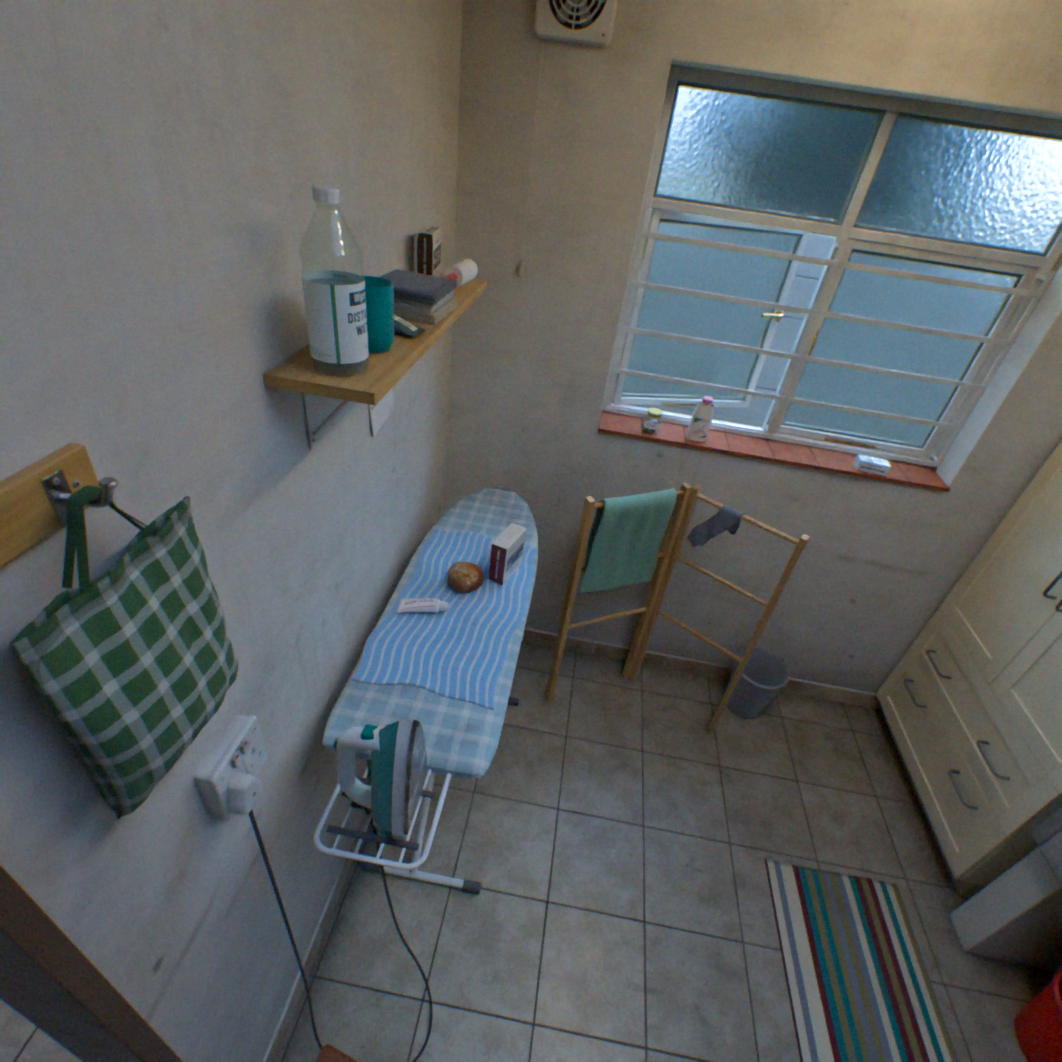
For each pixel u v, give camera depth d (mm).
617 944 1716
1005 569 1929
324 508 1142
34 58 451
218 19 633
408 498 1727
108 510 604
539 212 1646
